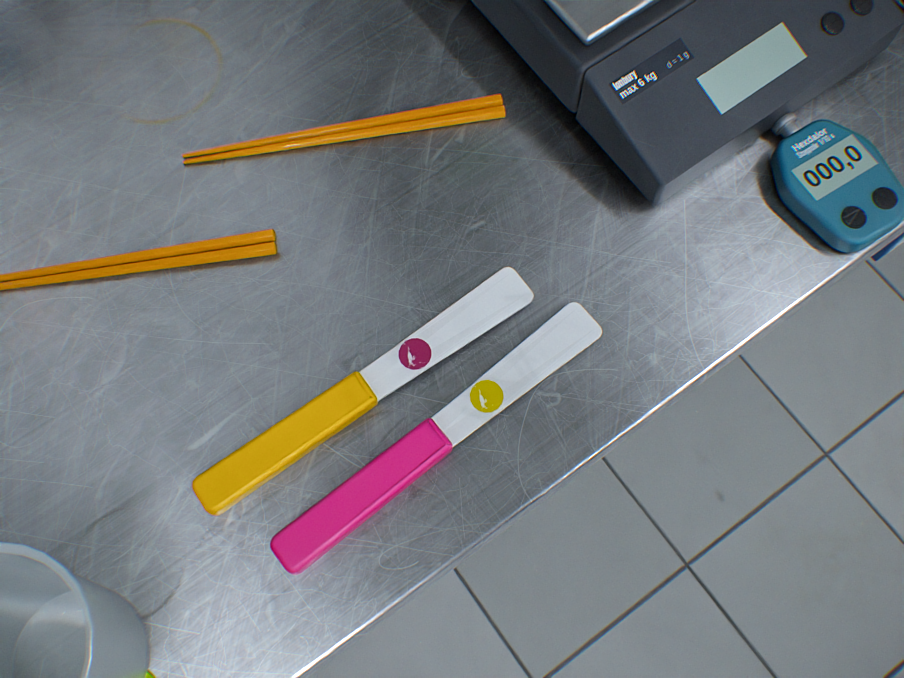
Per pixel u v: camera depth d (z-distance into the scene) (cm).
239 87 62.8
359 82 62.9
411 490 52.9
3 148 61.3
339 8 65.1
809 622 135.8
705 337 56.1
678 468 144.1
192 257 57.5
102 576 51.4
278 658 49.8
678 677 133.3
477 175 60.2
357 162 60.6
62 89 62.9
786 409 147.5
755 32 58.2
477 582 138.2
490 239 58.6
